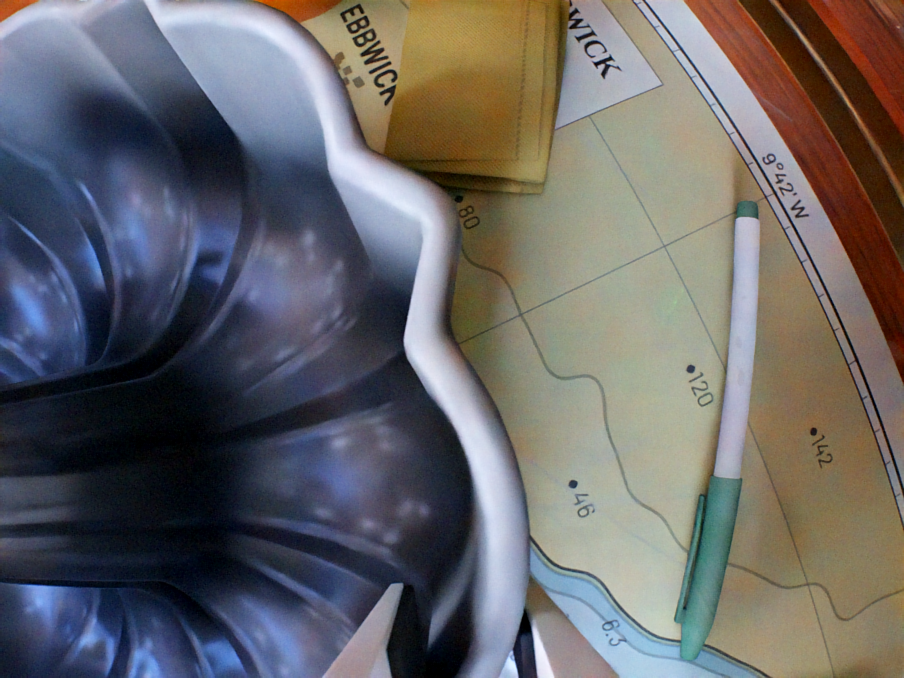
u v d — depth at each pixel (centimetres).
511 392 18.3
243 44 11.0
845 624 15.0
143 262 20.4
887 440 15.7
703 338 17.5
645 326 17.8
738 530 16.4
